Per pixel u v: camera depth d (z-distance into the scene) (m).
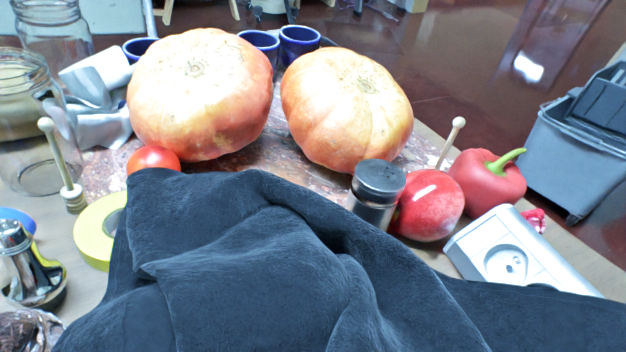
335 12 3.241
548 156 1.535
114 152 0.493
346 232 0.351
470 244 0.406
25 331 0.272
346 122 0.437
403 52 2.775
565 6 4.156
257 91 0.454
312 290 0.287
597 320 0.319
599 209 1.714
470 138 2.025
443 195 0.393
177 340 0.256
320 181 0.497
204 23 2.747
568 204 1.550
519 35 3.332
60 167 0.381
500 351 0.346
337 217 0.352
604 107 1.546
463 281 0.392
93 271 0.367
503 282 0.386
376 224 0.395
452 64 2.712
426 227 0.399
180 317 0.258
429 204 0.392
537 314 0.343
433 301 0.321
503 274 0.389
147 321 0.264
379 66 0.517
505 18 3.649
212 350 0.261
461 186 0.447
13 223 0.286
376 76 0.499
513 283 0.380
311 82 0.453
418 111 2.175
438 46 2.934
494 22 3.522
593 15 3.968
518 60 2.906
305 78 0.457
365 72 0.495
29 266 0.303
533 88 2.569
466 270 0.403
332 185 0.494
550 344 0.329
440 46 2.938
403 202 0.402
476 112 2.239
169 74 0.452
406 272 0.340
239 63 0.459
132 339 0.257
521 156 1.633
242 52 0.469
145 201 0.379
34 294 0.311
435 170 0.417
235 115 0.440
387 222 0.401
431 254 0.429
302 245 0.314
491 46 3.060
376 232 0.345
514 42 3.189
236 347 0.270
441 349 0.309
